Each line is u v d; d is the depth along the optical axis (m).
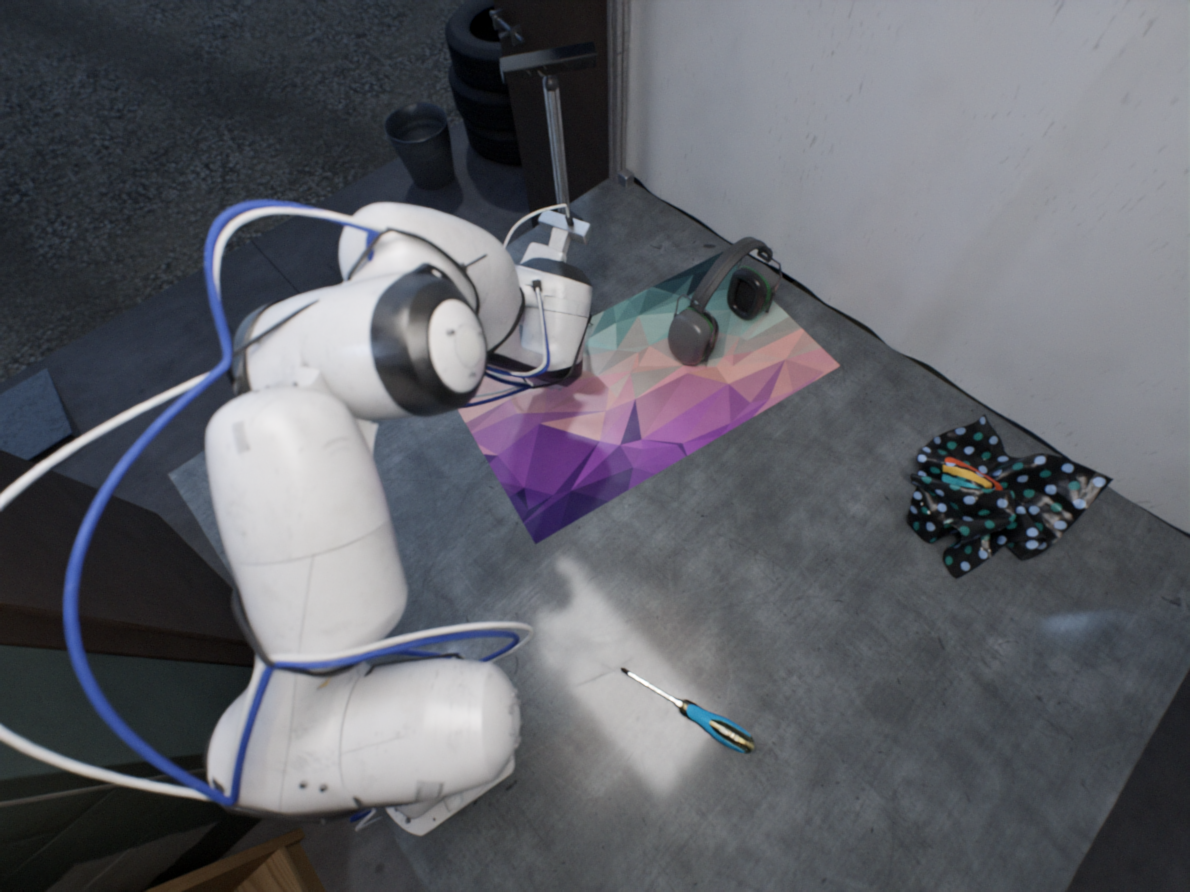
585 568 0.828
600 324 1.043
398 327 0.340
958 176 0.732
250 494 0.318
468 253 0.462
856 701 0.729
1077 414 0.823
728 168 1.007
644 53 0.985
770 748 0.709
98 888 1.002
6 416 2.017
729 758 0.706
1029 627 0.762
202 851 1.256
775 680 0.746
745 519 0.853
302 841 1.390
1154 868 1.291
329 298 0.370
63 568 1.056
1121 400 0.761
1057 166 0.642
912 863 0.648
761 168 0.954
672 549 0.836
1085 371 0.773
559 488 0.890
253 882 1.258
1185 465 0.746
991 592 0.786
